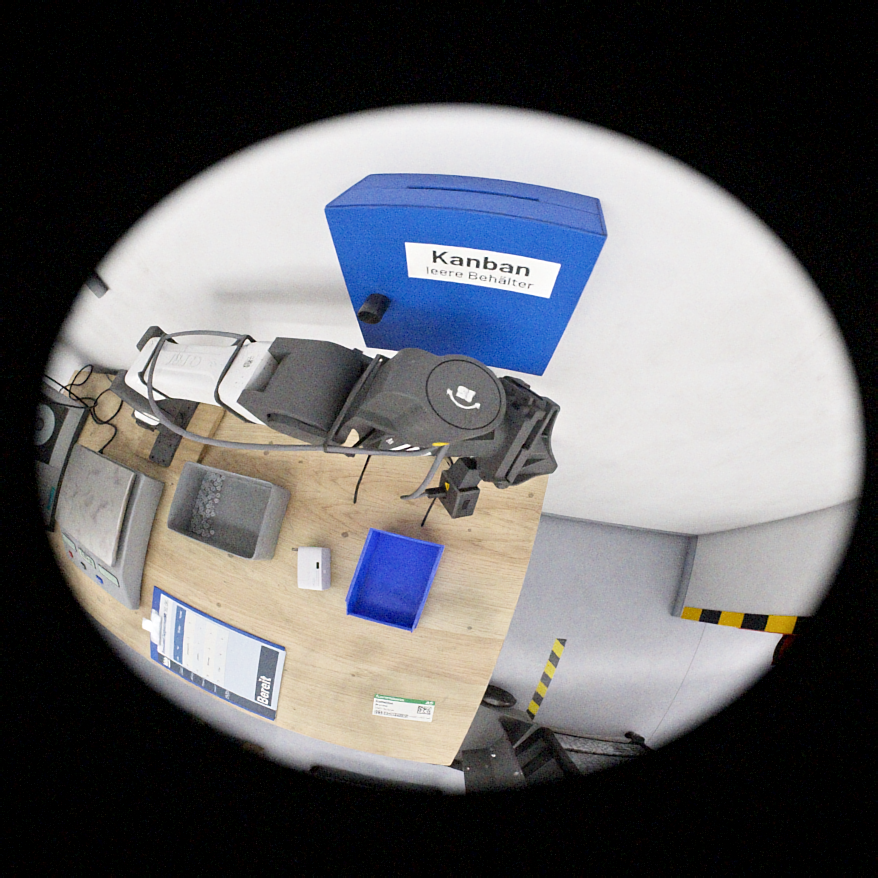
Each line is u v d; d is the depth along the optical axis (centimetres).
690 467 61.9
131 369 25.3
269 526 52.7
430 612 53.1
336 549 56.6
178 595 51.3
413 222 16.8
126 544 46.7
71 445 59.5
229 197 19.6
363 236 18.4
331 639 50.6
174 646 46.3
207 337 48.6
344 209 16.0
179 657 45.4
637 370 37.5
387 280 22.7
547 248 17.1
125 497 47.5
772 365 27.1
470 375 21.4
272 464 61.6
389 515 58.9
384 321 28.0
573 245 16.3
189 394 26.8
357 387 22.7
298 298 36.4
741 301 21.4
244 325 43.8
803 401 29.8
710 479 65.5
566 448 67.4
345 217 16.7
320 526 57.9
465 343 29.2
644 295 25.9
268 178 17.9
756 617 75.6
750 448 46.8
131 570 47.3
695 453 55.0
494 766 77.6
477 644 51.0
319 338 45.2
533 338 26.4
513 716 96.8
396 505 59.5
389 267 21.3
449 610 53.2
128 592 45.3
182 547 55.1
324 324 41.6
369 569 55.1
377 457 62.4
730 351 28.3
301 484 60.4
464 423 20.6
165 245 25.3
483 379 21.8
